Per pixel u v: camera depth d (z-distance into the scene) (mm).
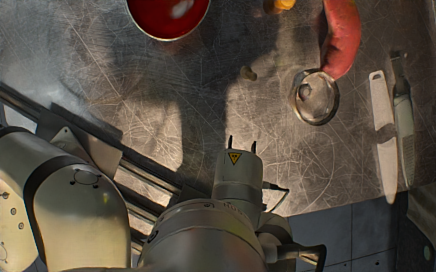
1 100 650
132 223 732
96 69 668
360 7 663
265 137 707
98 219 279
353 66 685
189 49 669
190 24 628
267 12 642
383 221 1757
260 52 675
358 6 662
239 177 536
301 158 718
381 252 1796
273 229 447
